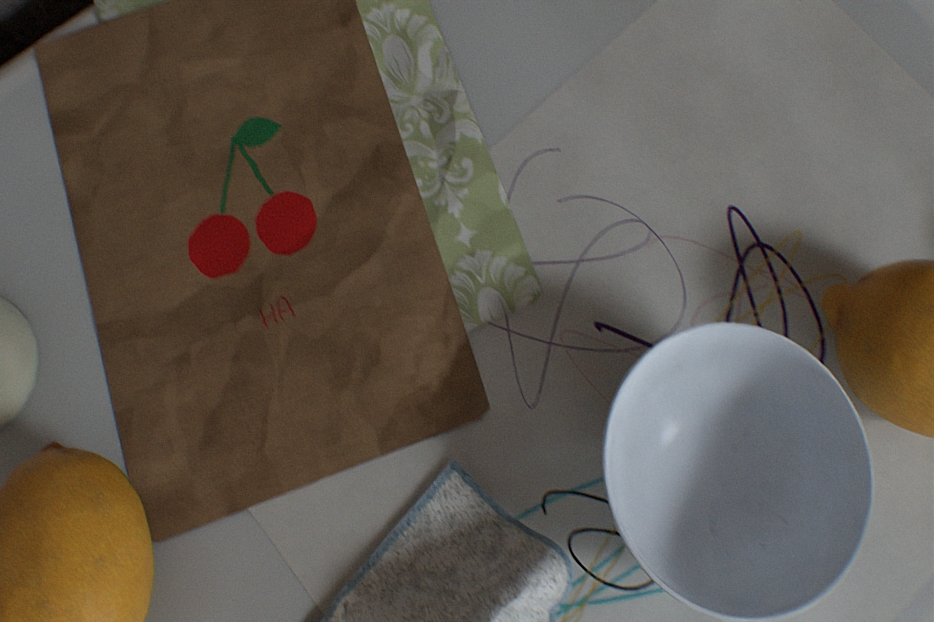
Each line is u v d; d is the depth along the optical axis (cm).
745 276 53.2
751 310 52.7
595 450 50.5
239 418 50.6
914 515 49.6
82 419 50.8
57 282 53.0
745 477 48.9
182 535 49.2
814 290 53.0
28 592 41.6
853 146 55.5
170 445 50.3
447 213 54.1
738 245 53.8
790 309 52.7
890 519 49.5
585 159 55.2
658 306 52.7
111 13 57.7
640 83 56.6
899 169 55.1
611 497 43.6
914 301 45.9
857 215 54.3
